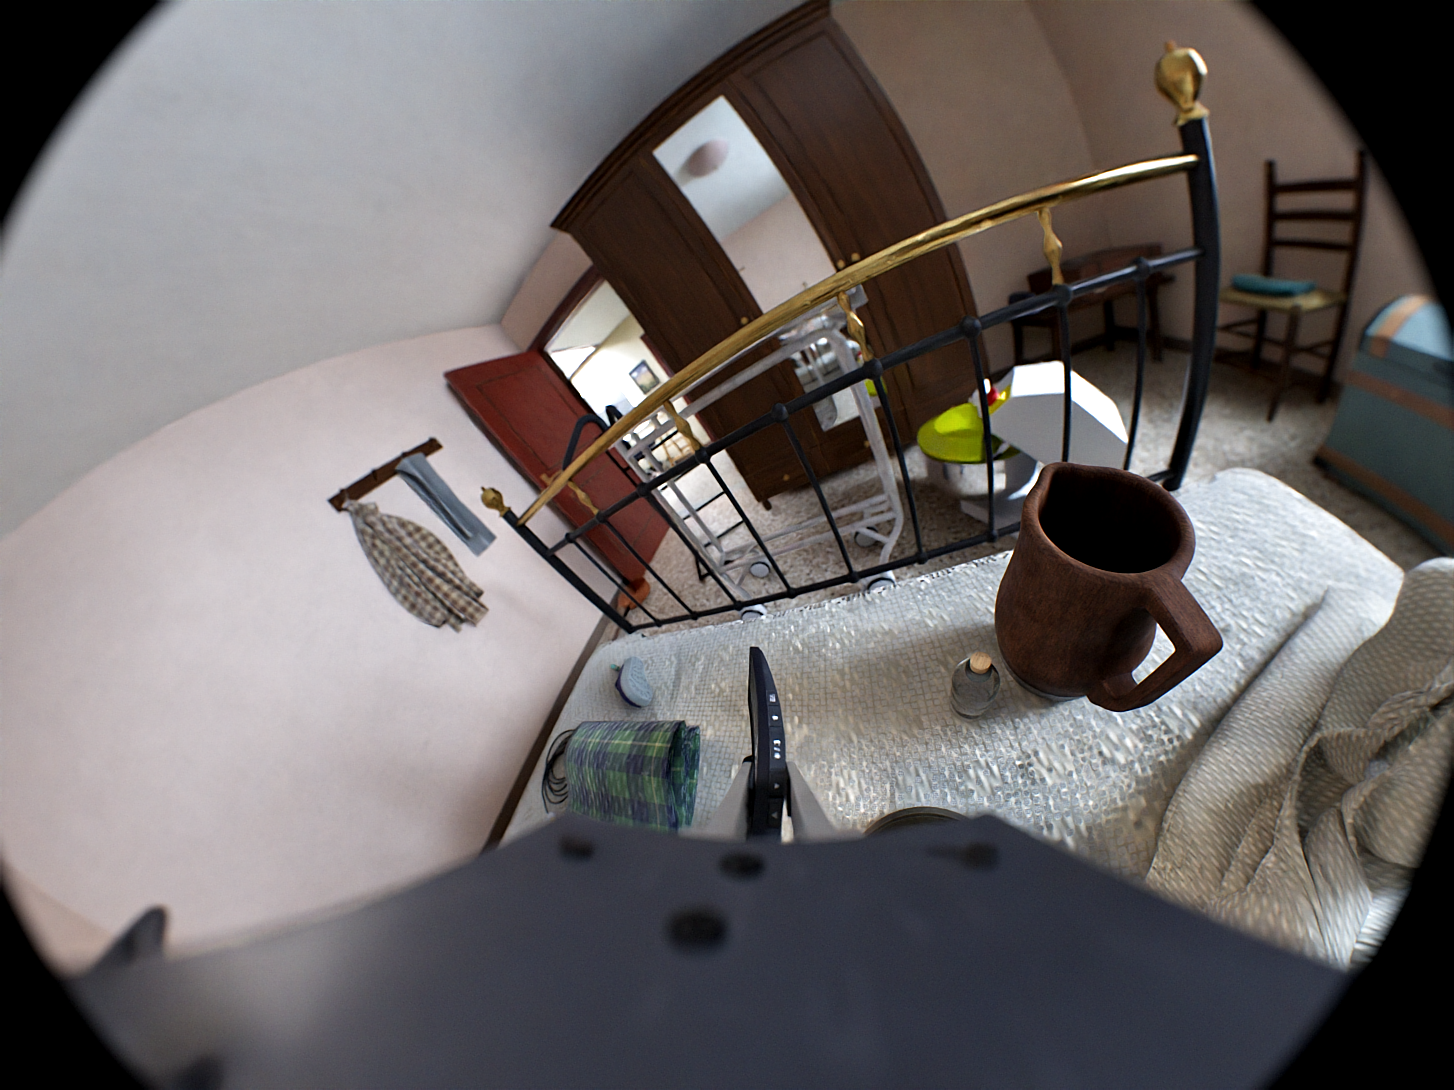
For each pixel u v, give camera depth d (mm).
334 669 679
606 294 2528
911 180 536
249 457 473
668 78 495
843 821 195
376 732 737
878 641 314
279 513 587
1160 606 56
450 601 1115
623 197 794
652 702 468
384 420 1030
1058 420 389
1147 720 84
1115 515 105
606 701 539
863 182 600
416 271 808
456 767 950
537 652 1521
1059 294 150
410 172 378
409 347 1153
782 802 115
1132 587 70
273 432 558
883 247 756
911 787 190
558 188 918
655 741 311
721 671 438
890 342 1012
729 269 972
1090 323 789
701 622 1424
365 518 860
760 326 292
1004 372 1236
